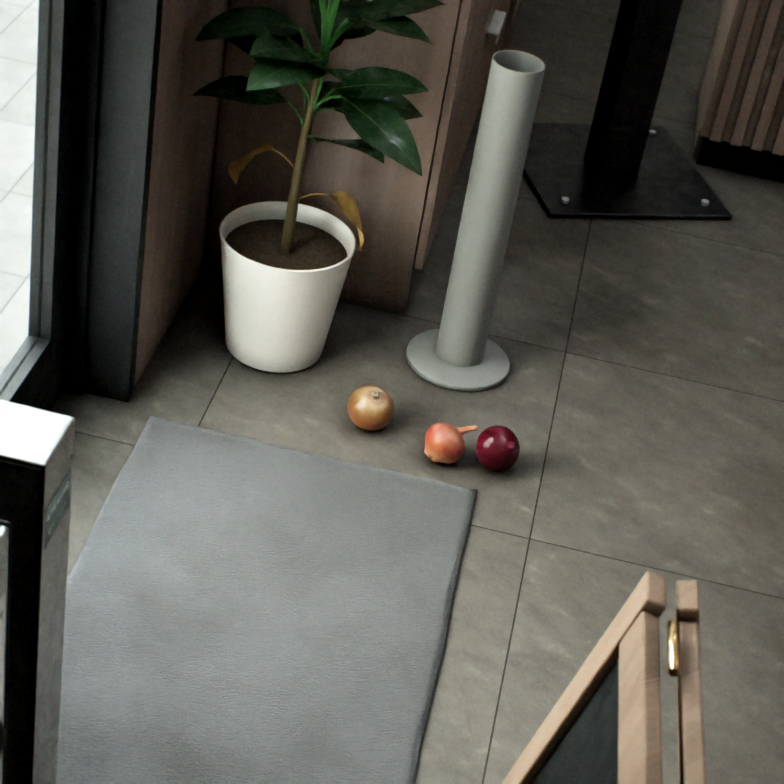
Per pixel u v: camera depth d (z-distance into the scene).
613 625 1.495
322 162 3.221
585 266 3.627
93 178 2.749
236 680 2.469
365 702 2.471
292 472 2.888
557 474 3.003
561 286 3.543
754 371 3.381
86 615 2.533
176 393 3.033
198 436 2.932
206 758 2.339
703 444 3.146
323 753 2.378
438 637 2.606
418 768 2.388
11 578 1.649
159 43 2.639
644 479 3.029
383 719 2.448
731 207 3.957
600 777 1.397
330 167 3.224
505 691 2.539
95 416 2.943
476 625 2.649
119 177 2.746
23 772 1.798
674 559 2.856
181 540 2.703
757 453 3.148
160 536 2.703
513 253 3.628
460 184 3.851
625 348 3.381
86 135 2.702
